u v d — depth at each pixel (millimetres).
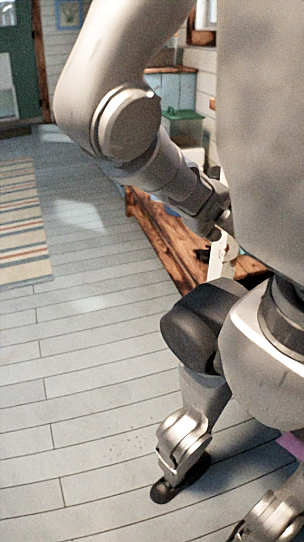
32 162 2722
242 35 155
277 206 192
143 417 993
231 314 294
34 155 2878
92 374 1121
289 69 145
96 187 2289
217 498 787
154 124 246
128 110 216
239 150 196
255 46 153
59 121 234
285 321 246
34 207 2068
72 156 2812
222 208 462
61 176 2463
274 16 135
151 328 1286
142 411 1010
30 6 3031
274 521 427
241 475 835
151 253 1672
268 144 177
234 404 1020
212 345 368
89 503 782
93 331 1275
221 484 818
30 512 752
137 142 247
